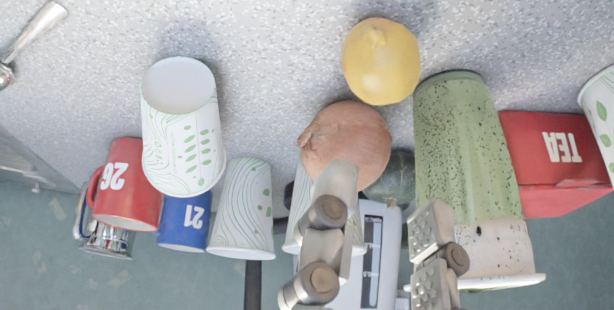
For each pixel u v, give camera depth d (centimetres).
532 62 21.7
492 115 21.8
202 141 27.2
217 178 33.1
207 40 25.1
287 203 52.0
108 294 63.9
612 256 57.5
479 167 19.9
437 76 24.6
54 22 24.4
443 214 12.7
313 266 10.0
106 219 42.7
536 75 22.9
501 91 25.4
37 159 54.4
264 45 24.8
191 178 30.3
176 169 29.1
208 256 66.8
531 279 15.5
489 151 20.2
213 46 25.6
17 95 36.0
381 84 19.0
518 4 17.7
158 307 62.6
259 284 45.1
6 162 64.3
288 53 25.3
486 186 19.1
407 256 64.3
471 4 18.6
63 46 27.4
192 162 28.6
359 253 32.9
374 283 38.9
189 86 26.1
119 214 37.1
